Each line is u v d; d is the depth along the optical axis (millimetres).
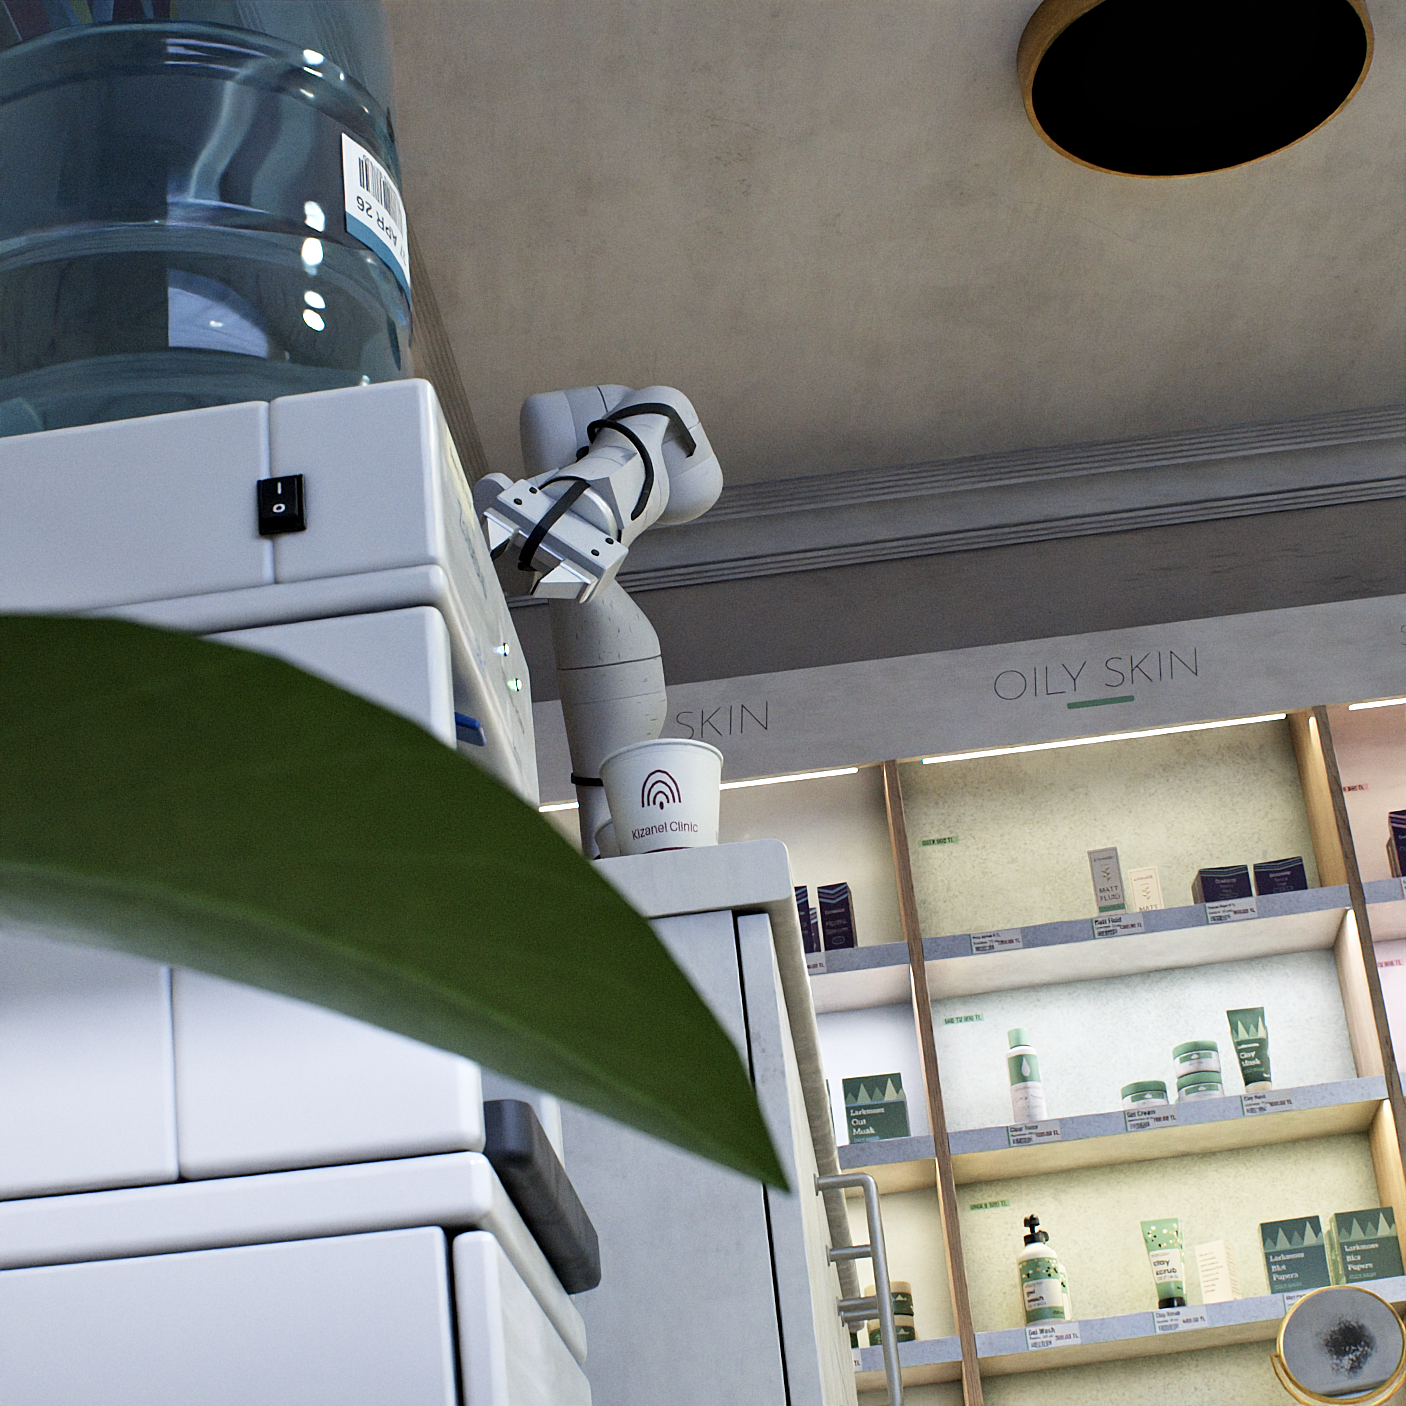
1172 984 4265
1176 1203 4129
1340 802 4122
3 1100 1150
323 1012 1154
